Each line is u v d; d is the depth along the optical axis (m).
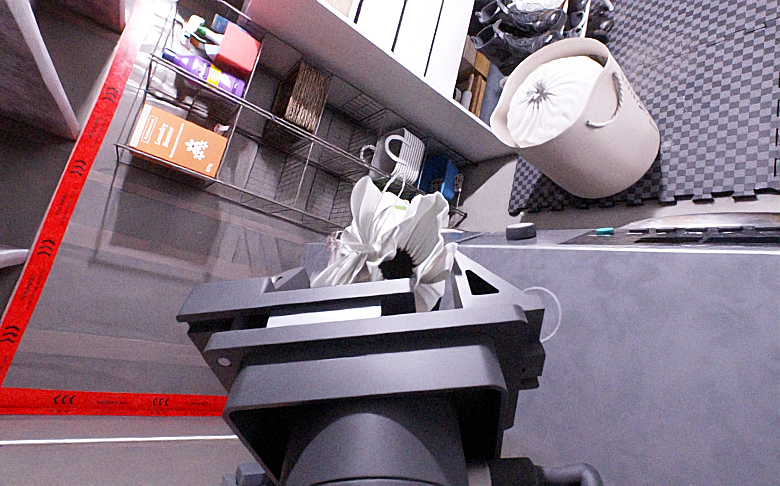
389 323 0.115
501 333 0.114
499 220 1.885
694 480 0.351
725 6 1.329
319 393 0.103
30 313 1.220
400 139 1.797
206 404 1.541
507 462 0.119
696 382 0.371
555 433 0.460
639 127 1.247
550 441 0.462
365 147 1.964
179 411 1.466
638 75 1.508
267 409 0.132
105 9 1.251
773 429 0.322
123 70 1.372
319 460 0.093
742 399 0.342
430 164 2.200
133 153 1.287
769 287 0.350
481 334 0.113
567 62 1.238
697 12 1.399
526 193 1.773
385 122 1.940
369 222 0.198
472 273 0.169
